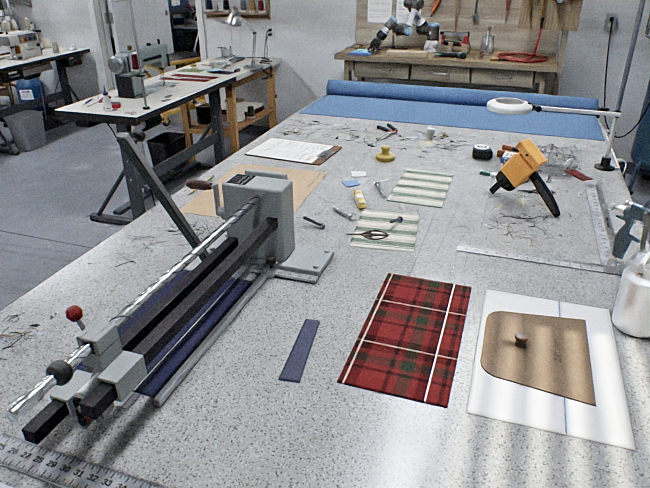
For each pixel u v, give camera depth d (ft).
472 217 5.210
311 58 15.747
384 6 14.389
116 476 2.616
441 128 7.856
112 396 2.562
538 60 12.479
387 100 9.367
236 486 2.583
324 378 3.247
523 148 5.179
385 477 2.625
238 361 3.385
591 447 2.771
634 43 7.299
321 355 3.433
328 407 3.038
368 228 5.000
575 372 3.250
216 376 3.264
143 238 4.855
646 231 3.433
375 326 3.688
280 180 4.253
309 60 15.793
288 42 15.755
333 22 15.083
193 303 3.168
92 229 11.541
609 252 4.571
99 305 3.928
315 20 15.219
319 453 2.756
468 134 7.594
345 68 13.764
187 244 4.740
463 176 6.166
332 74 15.758
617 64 13.280
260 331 3.654
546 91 14.094
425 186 5.892
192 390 3.159
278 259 4.354
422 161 6.613
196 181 4.370
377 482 2.601
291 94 16.448
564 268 4.361
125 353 2.734
